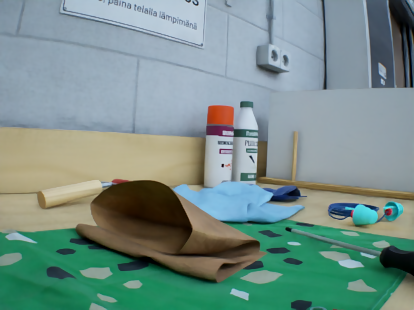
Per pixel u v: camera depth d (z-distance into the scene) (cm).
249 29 105.4
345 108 84.0
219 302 21.3
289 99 95.6
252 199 55.0
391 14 236.0
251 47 106.5
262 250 33.5
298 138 93.5
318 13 141.6
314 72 138.4
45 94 60.7
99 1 66.8
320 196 74.2
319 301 21.3
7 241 27.4
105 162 68.2
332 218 50.4
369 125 79.5
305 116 92.1
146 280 24.3
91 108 68.5
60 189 47.7
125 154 71.7
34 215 40.9
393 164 75.0
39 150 57.5
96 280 23.1
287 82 122.7
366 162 79.9
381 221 47.6
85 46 66.2
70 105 64.9
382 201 67.5
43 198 45.1
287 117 96.0
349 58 136.3
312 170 90.4
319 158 89.0
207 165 81.8
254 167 89.1
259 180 98.7
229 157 81.8
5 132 52.2
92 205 35.3
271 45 106.5
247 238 30.3
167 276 25.5
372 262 28.9
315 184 86.6
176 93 85.2
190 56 87.9
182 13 84.4
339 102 85.1
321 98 88.7
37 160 57.3
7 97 54.7
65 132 61.3
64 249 29.1
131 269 26.3
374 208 55.0
